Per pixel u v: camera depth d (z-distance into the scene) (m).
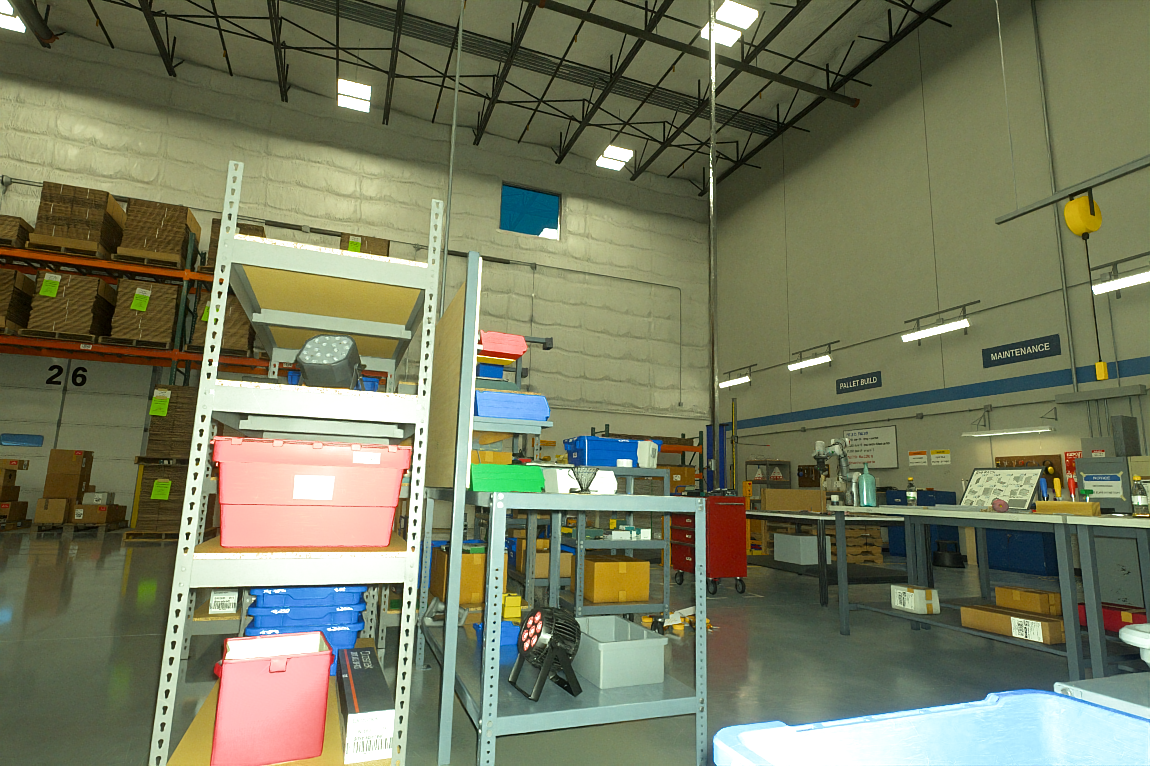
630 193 16.294
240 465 1.740
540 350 14.756
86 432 11.291
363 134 13.929
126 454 11.462
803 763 0.736
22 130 11.621
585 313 15.305
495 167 15.006
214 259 11.172
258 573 1.620
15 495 10.376
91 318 10.403
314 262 1.787
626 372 15.449
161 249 10.902
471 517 13.582
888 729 0.789
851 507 4.107
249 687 1.652
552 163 15.630
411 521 1.776
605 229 15.844
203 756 1.698
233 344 11.124
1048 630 3.145
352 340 1.895
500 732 1.781
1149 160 3.663
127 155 12.184
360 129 13.943
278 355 3.106
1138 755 0.791
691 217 16.971
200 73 12.867
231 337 11.123
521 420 2.294
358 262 1.832
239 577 1.603
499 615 1.827
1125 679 1.044
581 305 15.360
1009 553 8.267
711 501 5.737
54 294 10.262
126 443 11.487
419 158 14.388
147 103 12.445
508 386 4.275
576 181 15.745
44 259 10.216
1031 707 0.885
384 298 2.232
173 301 10.887
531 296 14.877
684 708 1.998
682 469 11.552
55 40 12.000
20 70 11.775
